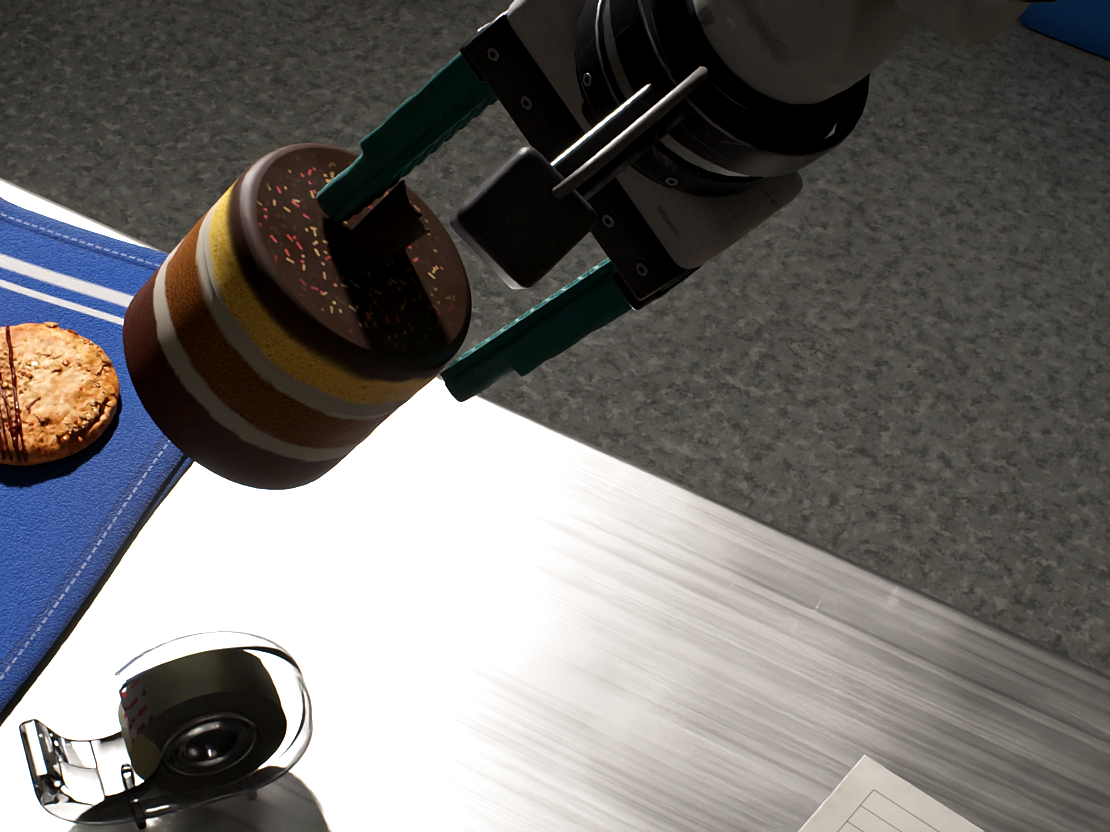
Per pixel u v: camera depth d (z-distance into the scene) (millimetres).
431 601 833
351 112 2411
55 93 2415
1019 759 793
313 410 658
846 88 509
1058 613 1967
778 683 813
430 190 2327
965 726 803
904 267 2277
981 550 2015
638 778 781
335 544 850
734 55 500
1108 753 796
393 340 652
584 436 2092
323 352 639
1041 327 2224
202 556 843
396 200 642
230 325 647
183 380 665
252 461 677
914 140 2422
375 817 765
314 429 666
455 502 867
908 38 2552
